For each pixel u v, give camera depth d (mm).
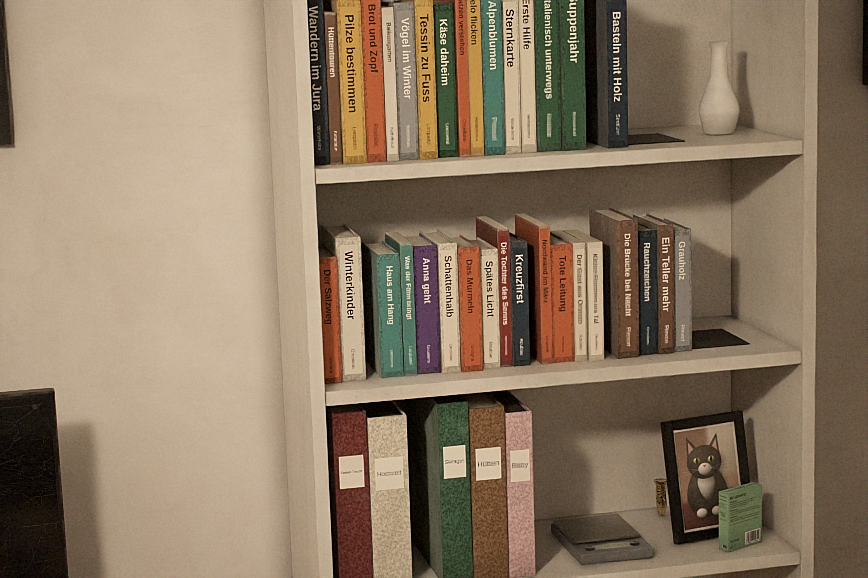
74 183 2800
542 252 2716
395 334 2689
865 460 3204
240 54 2823
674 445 2897
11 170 2775
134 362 2872
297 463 2811
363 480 2687
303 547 2816
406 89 2614
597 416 3042
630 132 2908
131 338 2864
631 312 2762
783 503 2903
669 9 2941
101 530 2909
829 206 3099
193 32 2800
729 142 2724
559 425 3029
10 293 2808
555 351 2753
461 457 2716
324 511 2654
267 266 2893
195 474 2928
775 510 2937
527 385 2695
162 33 2789
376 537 2709
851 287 3136
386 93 2605
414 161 2617
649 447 3074
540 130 2675
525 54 2650
